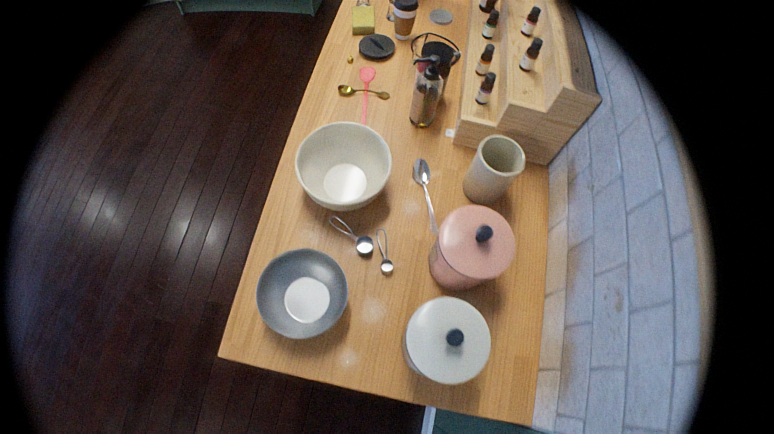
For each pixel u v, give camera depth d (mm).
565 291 556
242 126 1812
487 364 599
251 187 1708
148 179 1731
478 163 591
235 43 2001
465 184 665
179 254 1614
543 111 570
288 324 601
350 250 656
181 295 1560
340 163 699
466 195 683
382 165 661
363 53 775
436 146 719
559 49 546
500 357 602
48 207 1702
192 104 1864
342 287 606
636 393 343
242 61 1952
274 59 1951
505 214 677
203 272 1589
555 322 567
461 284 581
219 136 1796
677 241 317
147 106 1873
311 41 1992
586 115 544
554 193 659
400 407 1430
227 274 1586
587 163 543
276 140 1783
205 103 1864
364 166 691
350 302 629
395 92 760
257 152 1764
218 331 1516
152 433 1396
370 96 756
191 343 1501
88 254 1619
